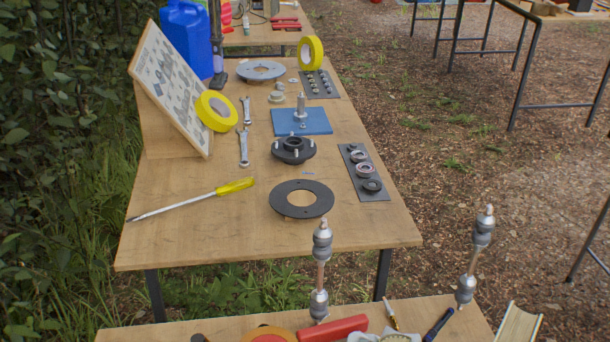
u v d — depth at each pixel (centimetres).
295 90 177.7
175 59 153.4
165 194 122.3
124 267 101.5
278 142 137.6
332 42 458.2
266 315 91.2
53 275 188.4
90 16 300.8
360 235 111.1
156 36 148.2
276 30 236.5
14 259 127.5
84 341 160.4
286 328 88.8
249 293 192.0
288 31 235.7
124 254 103.8
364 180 125.9
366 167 130.8
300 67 196.9
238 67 185.1
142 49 131.5
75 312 171.8
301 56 193.3
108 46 251.2
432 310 93.1
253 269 206.8
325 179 129.8
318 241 76.5
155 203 119.1
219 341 86.0
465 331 89.1
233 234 110.2
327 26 500.6
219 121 143.9
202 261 103.9
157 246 106.2
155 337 86.3
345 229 112.7
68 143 222.8
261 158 137.8
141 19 332.8
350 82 377.0
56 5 178.8
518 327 66.0
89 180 240.4
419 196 254.2
